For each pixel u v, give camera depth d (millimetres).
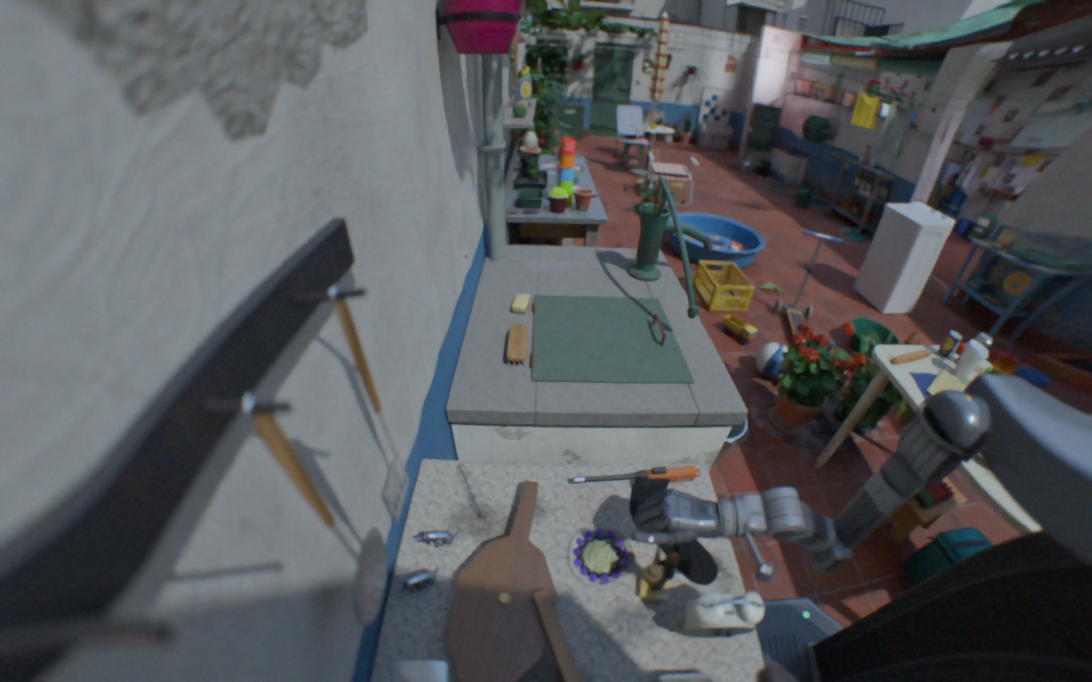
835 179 5269
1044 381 2089
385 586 602
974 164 4912
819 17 7923
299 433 385
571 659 497
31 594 125
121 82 162
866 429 1881
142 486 172
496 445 1174
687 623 518
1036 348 2476
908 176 3826
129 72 165
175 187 214
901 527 1304
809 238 4171
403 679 488
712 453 1200
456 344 1220
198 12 201
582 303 1492
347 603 461
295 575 353
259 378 296
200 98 222
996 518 1364
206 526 241
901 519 1310
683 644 539
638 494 769
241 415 296
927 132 3436
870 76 5895
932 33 3254
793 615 981
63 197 143
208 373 238
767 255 3694
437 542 663
